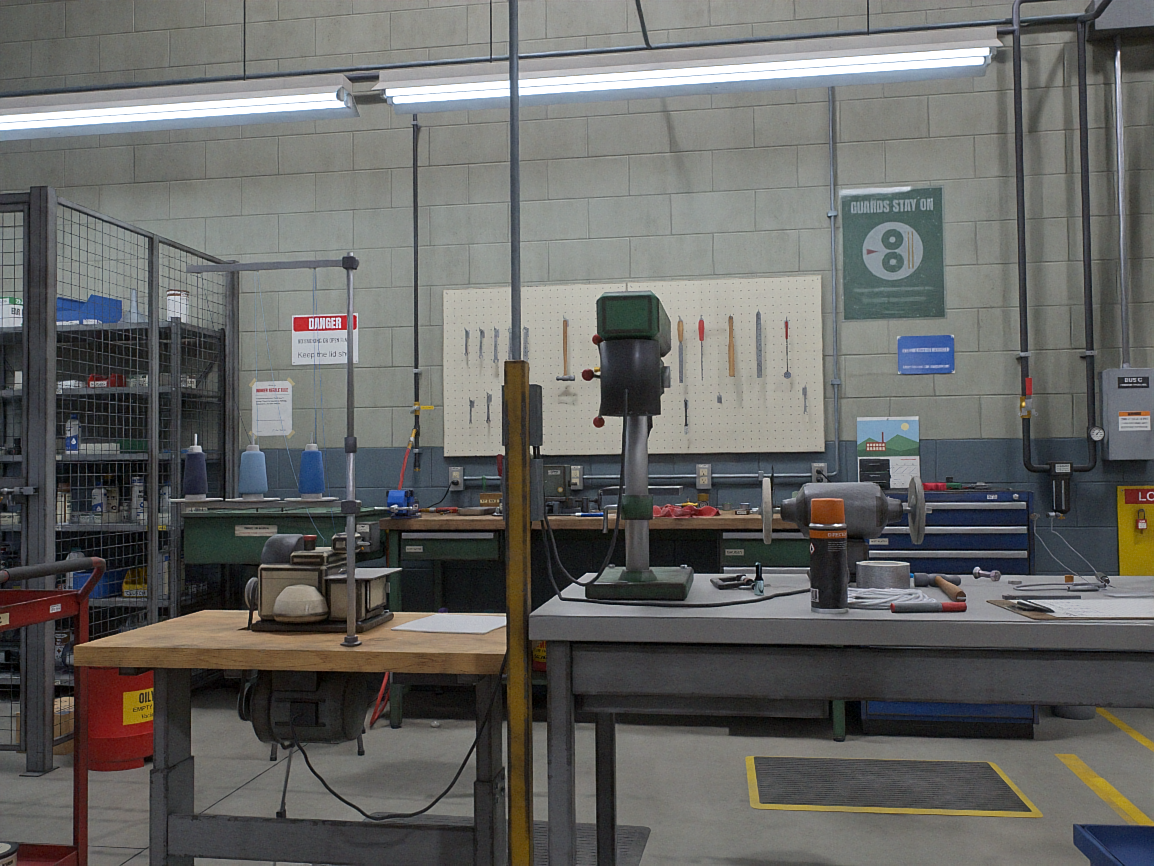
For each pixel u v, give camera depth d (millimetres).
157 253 4639
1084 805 3348
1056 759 3862
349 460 2124
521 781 1865
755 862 2902
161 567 4916
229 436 5268
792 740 4166
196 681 4938
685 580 2049
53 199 3919
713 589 2171
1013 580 2206
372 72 5210
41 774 3798
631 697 1869
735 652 1806
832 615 1788
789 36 4927
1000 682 1737
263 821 2247
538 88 4260
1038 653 1729
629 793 3520
